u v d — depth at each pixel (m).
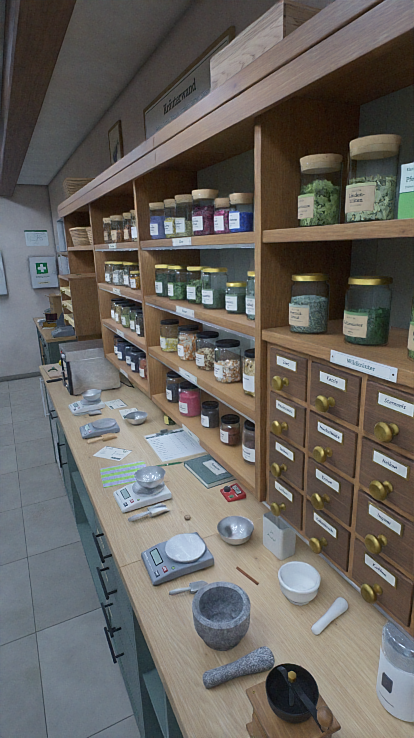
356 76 0.800
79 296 2.994
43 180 5.499
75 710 1.737
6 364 6.192
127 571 1.245
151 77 2.064
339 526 0.856
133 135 2.422
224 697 0.889
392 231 0.631
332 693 0.890
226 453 1.339
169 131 1.203
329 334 0.913
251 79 0.823
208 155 1.452
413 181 0.619
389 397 0.688
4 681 1.864
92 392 2.587
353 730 0.821
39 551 2.666
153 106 2.058
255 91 0.824
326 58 0.651
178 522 1.460
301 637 1.019
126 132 2.525
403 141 0.886
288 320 1.022
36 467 3.706
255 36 0.911
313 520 0.929
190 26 1.646
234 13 1.376
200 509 1.528
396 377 0.663
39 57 1.670
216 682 0.901
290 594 1.086
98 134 3.100
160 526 1.442
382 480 0.731
